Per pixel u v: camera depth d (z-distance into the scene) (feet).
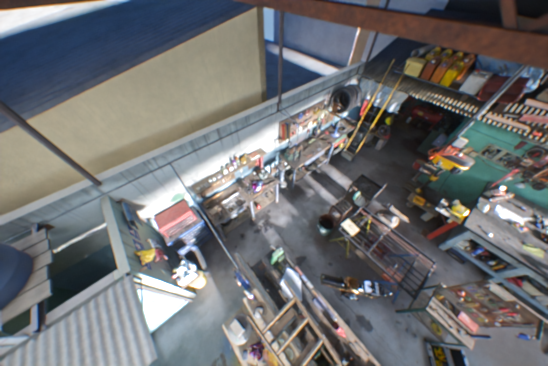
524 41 1.281
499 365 9.513
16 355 4.879
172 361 9.744
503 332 10.329
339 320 8.476
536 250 10.100
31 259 6.052
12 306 5.332
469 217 11.409
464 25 1.446
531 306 11.064
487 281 6.931
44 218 7.197
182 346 10.113
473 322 8.238
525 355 9.736
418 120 23.287
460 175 14.460
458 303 8.412
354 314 10.918
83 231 8.526
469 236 11.238
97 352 4.895
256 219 14.885
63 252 8.512
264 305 7.275
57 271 8.887
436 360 9.518
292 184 16.173
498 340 10.121
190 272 9.522
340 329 8.123
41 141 5.674
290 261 10.060
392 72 15.401
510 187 12.579
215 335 10.388
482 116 11.818
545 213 11.523
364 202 14.517
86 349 4.928
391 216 12.709
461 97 12.833
